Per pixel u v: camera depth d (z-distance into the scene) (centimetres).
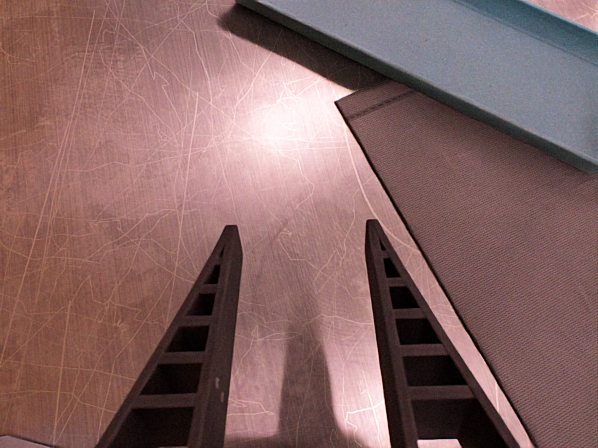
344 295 24.1
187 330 12.6
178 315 12.7
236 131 26.9
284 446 21.6
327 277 24.3
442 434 11.8
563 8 31.3
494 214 25.7
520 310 24.0
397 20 29.5
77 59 28.0
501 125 26.3
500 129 27.0
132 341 22.8
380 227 15.1
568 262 25.0
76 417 21.6
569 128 27.1
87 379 22.1
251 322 23.4
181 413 10.9
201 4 29.9
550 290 24.4
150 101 27.3
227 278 13.7
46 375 22.1
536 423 22.3
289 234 25.0
